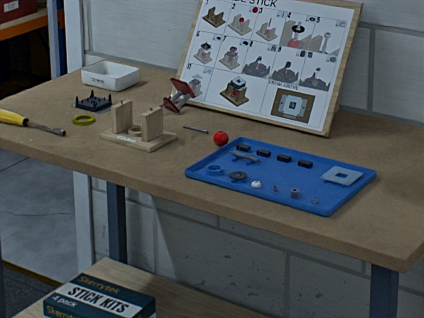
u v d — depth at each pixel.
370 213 1.843
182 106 2.407
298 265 2.582
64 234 3.614
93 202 2.984
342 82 2.367
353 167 2.022
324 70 2.246
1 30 4.230
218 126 2.277
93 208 2.990
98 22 2.792
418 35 2.221
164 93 2.500
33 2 4.471
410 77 2.258
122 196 2.831
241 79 2.352
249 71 2.347
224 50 2.401
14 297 3.200
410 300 2.405
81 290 2.491
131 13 2.710
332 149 2.139
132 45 2.737
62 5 4.540
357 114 2.343
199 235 2.761
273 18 2.356
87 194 2.969
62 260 3.430
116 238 2.851
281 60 2.311
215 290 2.776
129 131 2.195
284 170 2.028
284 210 1.858
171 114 2.355
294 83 2.276
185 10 2.596
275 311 2.666
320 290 2.559
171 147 2.159
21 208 3.824
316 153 2.119
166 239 2.840
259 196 1.906
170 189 1.958
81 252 3.049
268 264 2.639
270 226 1.831
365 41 2.303
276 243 2.606
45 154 2.151
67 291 2.487
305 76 2.267
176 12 2.616
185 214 2.773
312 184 1.961
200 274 2.795
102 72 2.644
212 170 2.008
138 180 2.004
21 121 2.277
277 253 2.612
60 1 4.524
